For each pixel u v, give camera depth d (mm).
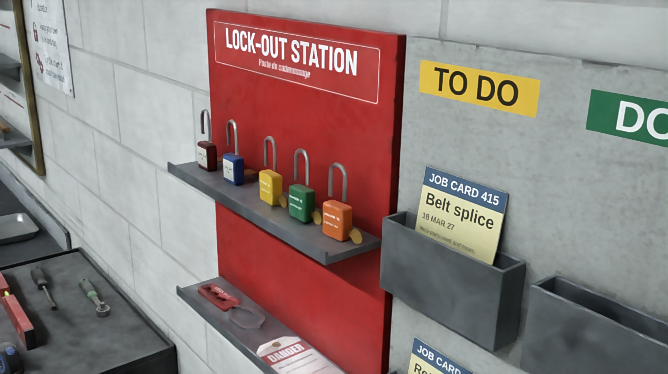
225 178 987
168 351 1485
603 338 533
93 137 1684
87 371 1409
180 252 1364
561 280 595
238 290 1133
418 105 702
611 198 544
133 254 1612
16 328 1547
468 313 651
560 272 599
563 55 570
